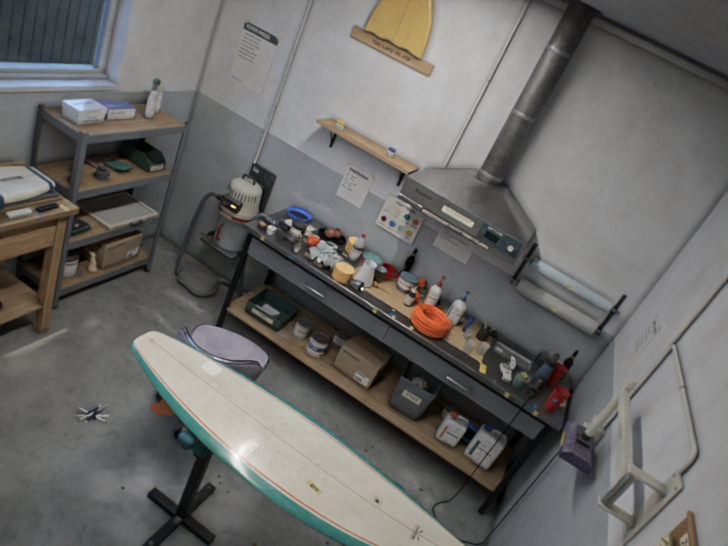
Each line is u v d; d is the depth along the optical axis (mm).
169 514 2732
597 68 3103
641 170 3164
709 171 3028
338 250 3818
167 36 3641
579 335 3584
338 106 3789
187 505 2652
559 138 3290
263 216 3773
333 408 3862
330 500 2155
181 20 3670
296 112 3928
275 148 4080
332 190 3993
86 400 3091
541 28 3157
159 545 2591
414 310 3405
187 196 4539
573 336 3602
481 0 3239
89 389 3161
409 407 3720
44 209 2842
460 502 3605
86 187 3283
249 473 2125
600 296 3390
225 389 2403
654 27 2452
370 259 3924
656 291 3193
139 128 3398
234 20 3912
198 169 4415
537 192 3432
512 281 3572
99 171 3406
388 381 4006
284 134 4017
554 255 3501
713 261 2568
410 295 3544
